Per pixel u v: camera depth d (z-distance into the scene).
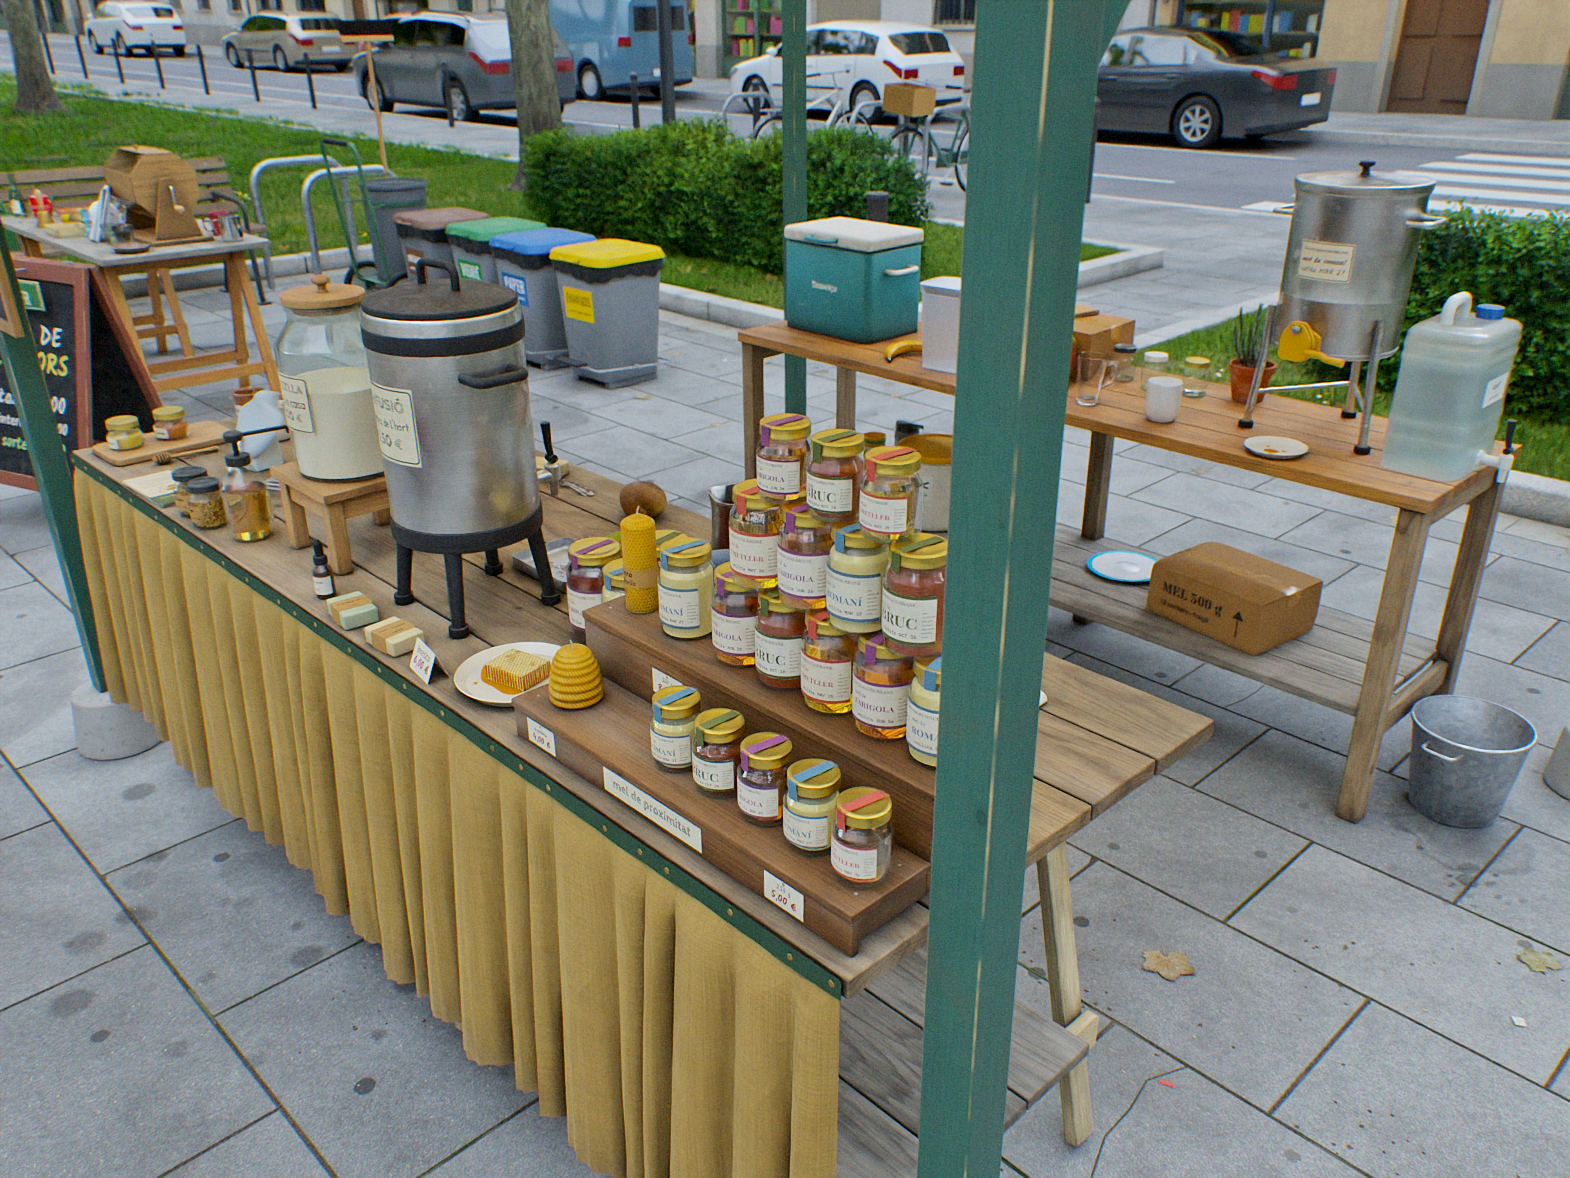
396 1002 2.451
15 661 3.727
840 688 1.493
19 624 3.947
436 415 1.895
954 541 0.970
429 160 14.037
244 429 2.747
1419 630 3.842
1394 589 2.717
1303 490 4.920
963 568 0.972
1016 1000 2.063
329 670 2.093
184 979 2.519
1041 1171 2.091
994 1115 1.210
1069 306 0.893
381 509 2.278
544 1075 1.880
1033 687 1.019
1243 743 3.270
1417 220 2.716
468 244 6.713
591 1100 1.782
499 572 2.255
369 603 2.089
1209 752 3.232
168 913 2.698
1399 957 2.550
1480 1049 2.332
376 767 2.043
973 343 0.900
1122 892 2.732
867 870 1.347
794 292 3.953
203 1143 2.161
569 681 1.689
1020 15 0.798
